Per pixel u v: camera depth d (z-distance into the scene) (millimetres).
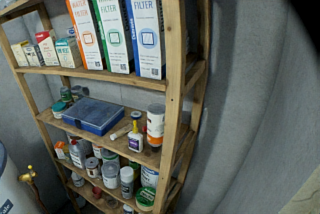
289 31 194
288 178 135
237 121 534
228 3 323
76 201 1861
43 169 1779
